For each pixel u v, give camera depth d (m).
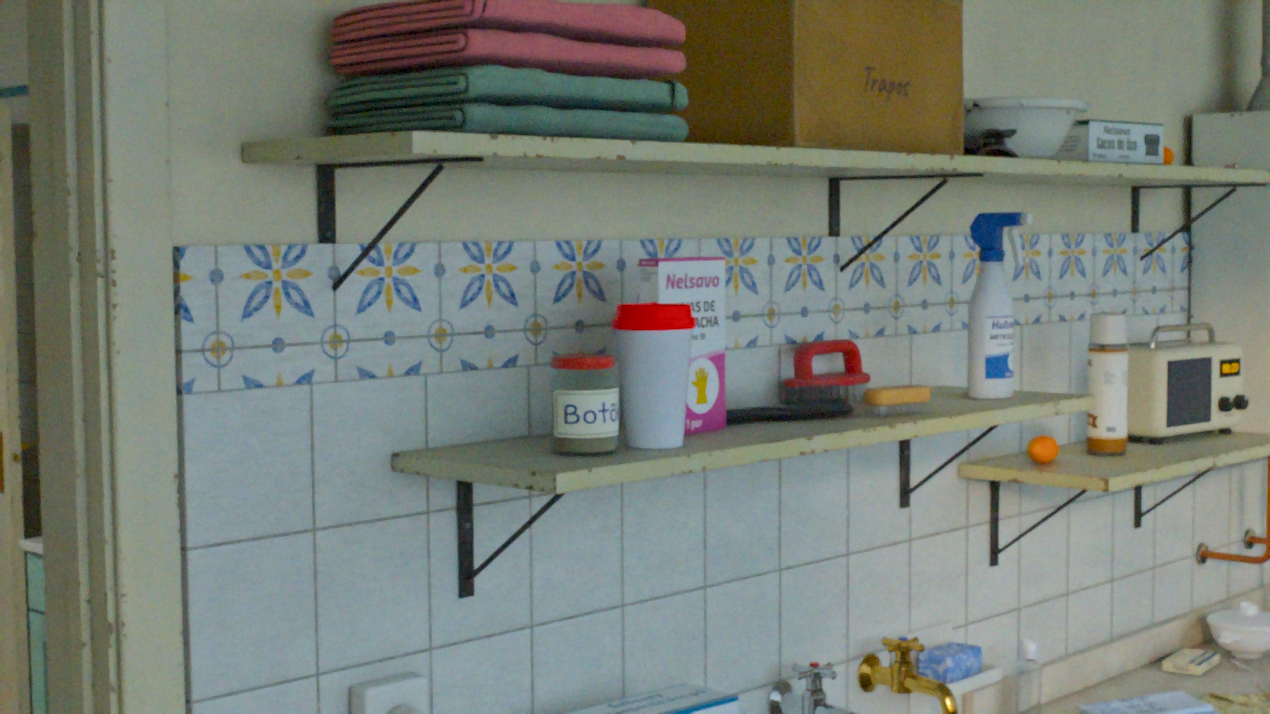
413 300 1.884
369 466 1.854
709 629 2.260
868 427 2.072
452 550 1.942
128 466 1.649
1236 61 3.303
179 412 1.692
